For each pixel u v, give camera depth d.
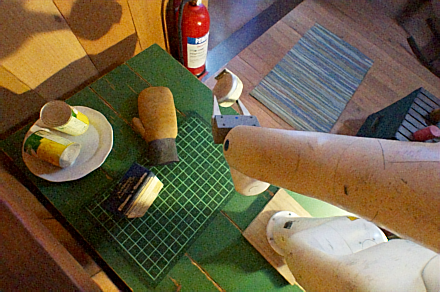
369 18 2.285
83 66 0.759
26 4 0.515
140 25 0.827
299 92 1.776
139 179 0.424
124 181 0.419
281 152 0.252
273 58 1.874
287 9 2.132
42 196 0.615
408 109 1.288
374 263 0.246
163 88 0.697
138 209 0.486
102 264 0.570
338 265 0.258
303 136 0.251
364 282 0.230
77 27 0.647
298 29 2.055
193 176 0.650
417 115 1.269
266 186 0.408
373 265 0.244
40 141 0.544
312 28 2.074
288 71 1.840
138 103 0.676
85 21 0.653
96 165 0.602
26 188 0.581
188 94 0.751
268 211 0.638
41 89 0.698
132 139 0.664
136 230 0.575
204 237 0.597
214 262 0.579
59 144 0.551
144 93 0.679
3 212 0.149
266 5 2.106
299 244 0.336
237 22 1.962
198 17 0.835
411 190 0.149
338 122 1.737
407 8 2.461
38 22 0.560
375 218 0.178
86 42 0.704
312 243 0.324
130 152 0.649
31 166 0.575
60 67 0.695
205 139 0.698
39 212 0.535
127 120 0.683
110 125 0.646
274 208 0.644
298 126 1.652
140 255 0.556
